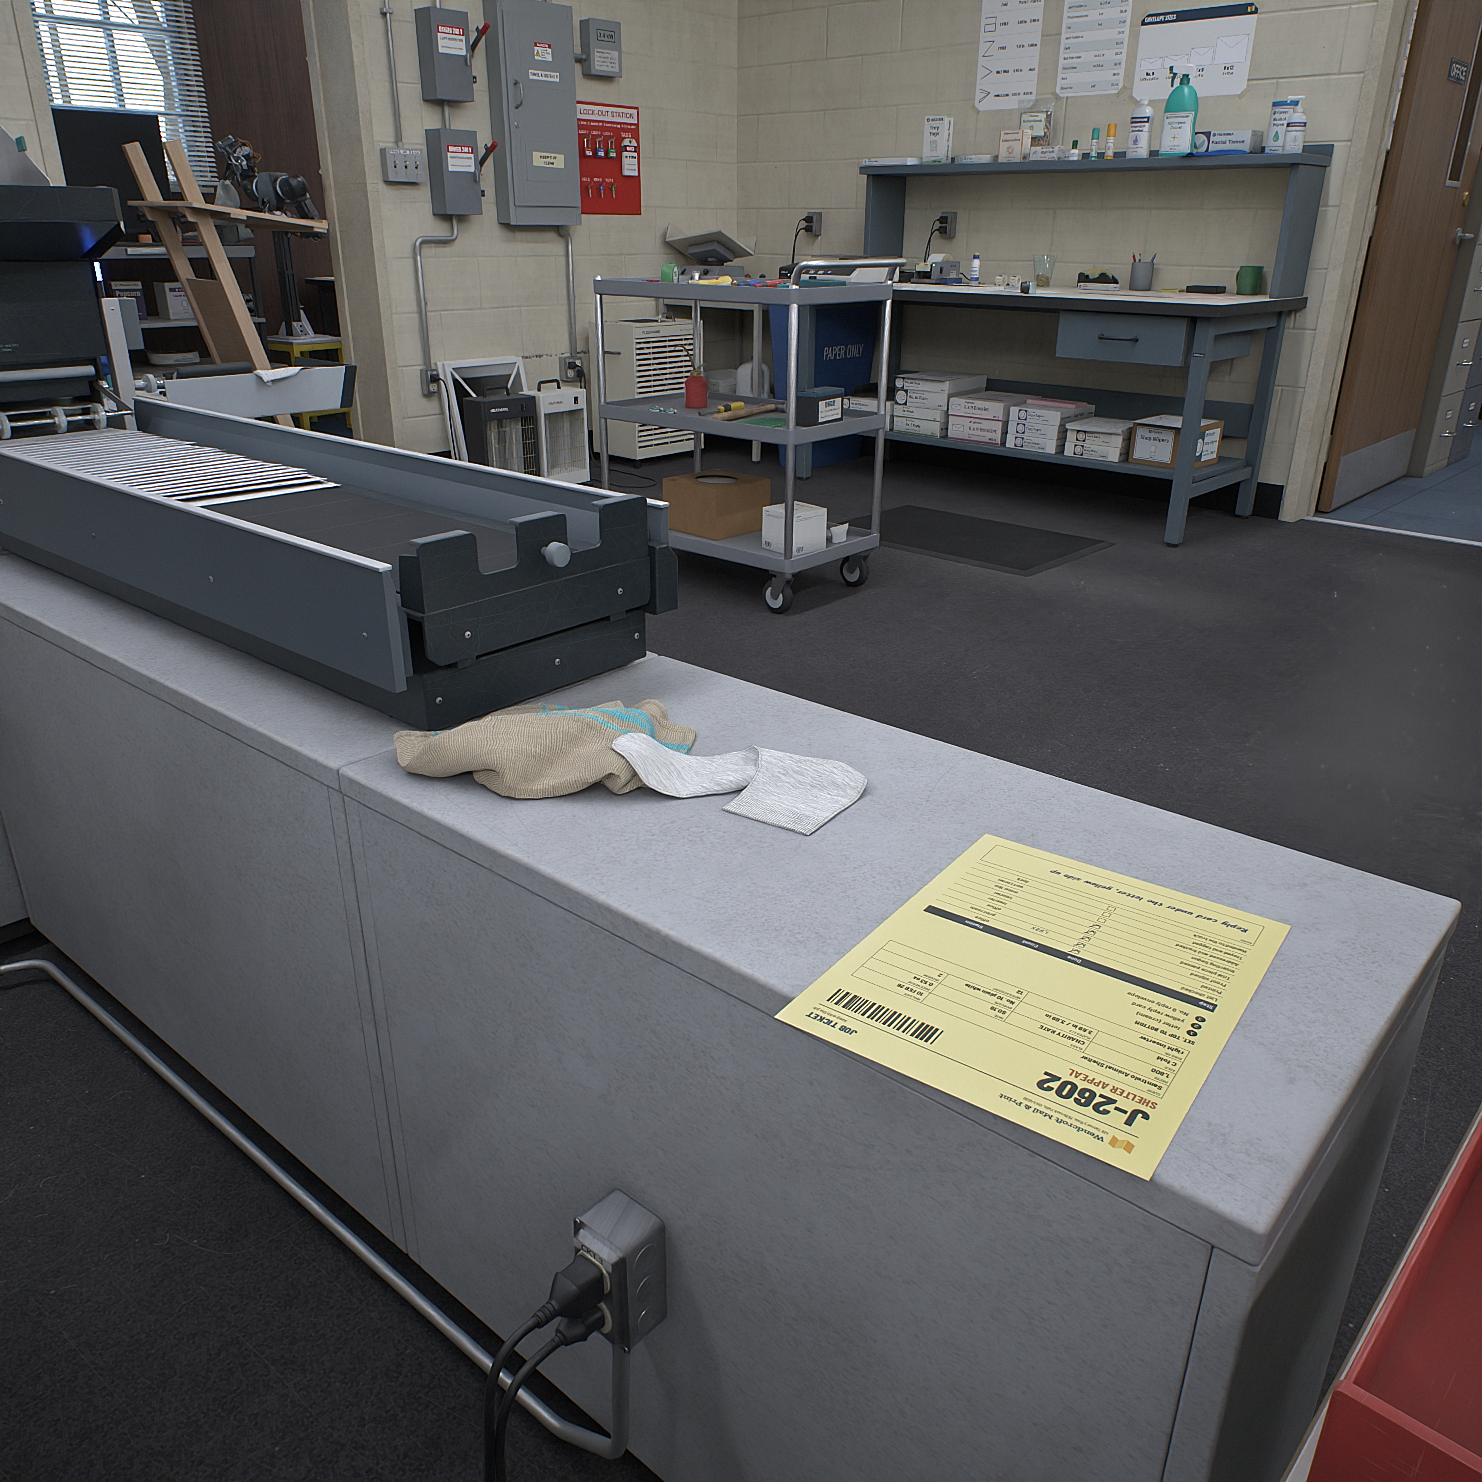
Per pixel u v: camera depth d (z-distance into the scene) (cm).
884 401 342.7
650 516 117.9
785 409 357.7
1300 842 215.7
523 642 109.6
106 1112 147.9
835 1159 72.3
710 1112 79.3
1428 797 233.3
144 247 536.1
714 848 86.6
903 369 551.7
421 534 124.0
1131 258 466.4
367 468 147.0
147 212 448.6
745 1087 76.0
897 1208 70.0
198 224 429.5
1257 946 75.2
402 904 98.9
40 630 135.8
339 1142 123.6
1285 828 220.7
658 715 106.5
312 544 100.8
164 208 447.7
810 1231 76.1
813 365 502.6
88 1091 151.5
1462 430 565.3
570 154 499.3
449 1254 113.9
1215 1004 69.5
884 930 76.6
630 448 538.9
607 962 81.9
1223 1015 68.5
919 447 557.3
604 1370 100.2
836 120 537.9
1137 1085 62.9
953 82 495.1
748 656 306.7
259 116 604.8
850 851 86.3
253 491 142.6
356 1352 116.8
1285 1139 59.3
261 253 624.1
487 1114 100.2
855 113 530.3
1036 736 259.8
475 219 487.5
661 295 329.5
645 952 78.8
